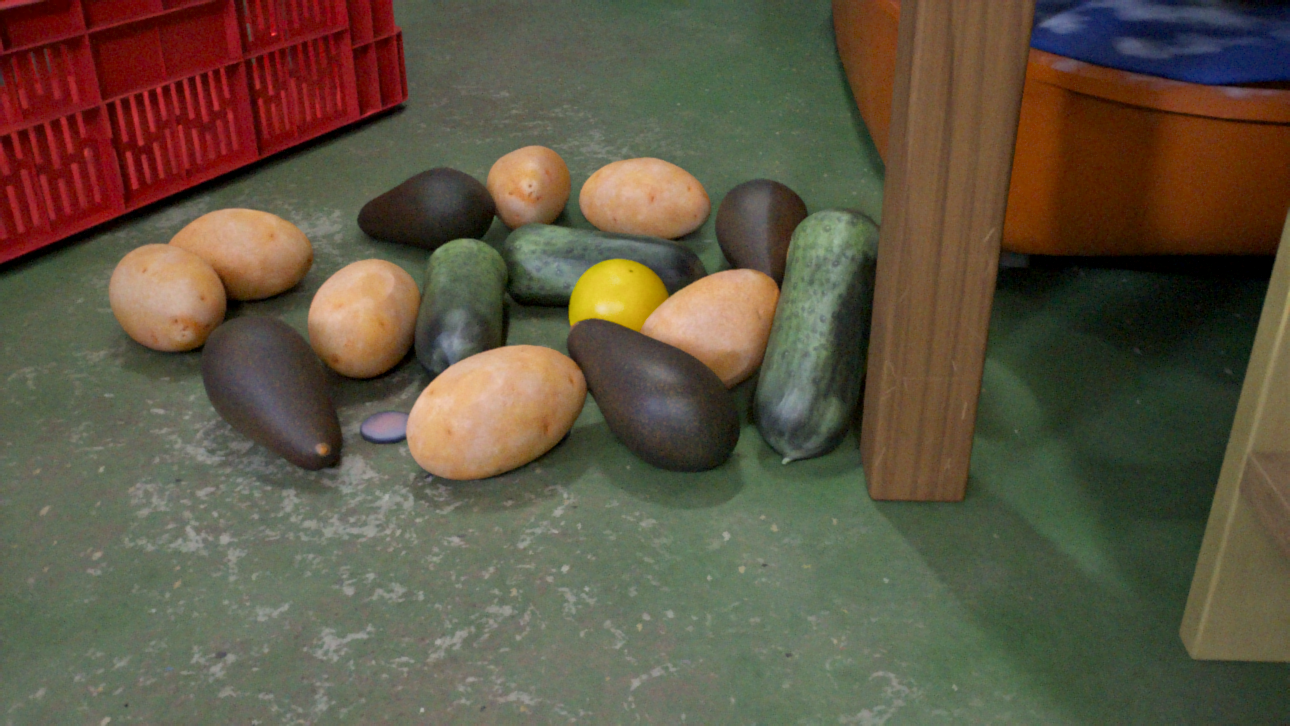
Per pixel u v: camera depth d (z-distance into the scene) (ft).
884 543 1.990
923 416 2.003
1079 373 2.484
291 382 2.154
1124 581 1.899
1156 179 2.188
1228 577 1.667
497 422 2.059
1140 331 2.645
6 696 1.703
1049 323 2.683
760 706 1.671
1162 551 1.964
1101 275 2.903
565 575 1.926
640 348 2.142
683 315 2.274
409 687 1.710
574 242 2.688
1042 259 2.989
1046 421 2.320
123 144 3.211
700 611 1.846
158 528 2.048
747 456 2.224
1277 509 1.488
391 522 2.056
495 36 5.049
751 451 2.238
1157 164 2.168
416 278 2.929
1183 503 2.080
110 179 3.182
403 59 4.077
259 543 2.008
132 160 3.255
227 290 2.739
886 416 2.006
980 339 1.931
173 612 1.857
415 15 5.406
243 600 1.880
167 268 2.504
